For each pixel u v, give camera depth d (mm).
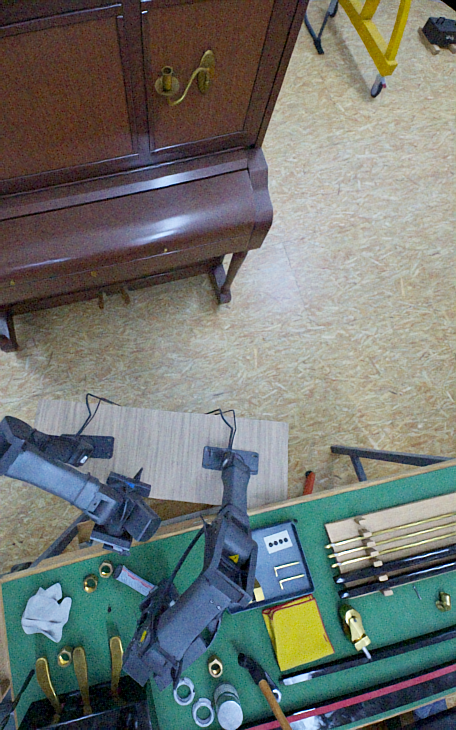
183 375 1673
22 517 1534
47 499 1549
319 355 1691
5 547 1508
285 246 1825
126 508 576
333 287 1770
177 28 645
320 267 1796
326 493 815
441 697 722
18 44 609
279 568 774
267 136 1978
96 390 1659
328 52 2113
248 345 1705
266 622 745
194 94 783
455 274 1780
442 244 1819
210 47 692
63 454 688
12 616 760
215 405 1639
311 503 807
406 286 1768
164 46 670
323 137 1973
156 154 916
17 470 480
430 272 1784
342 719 696
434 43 2074
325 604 761
